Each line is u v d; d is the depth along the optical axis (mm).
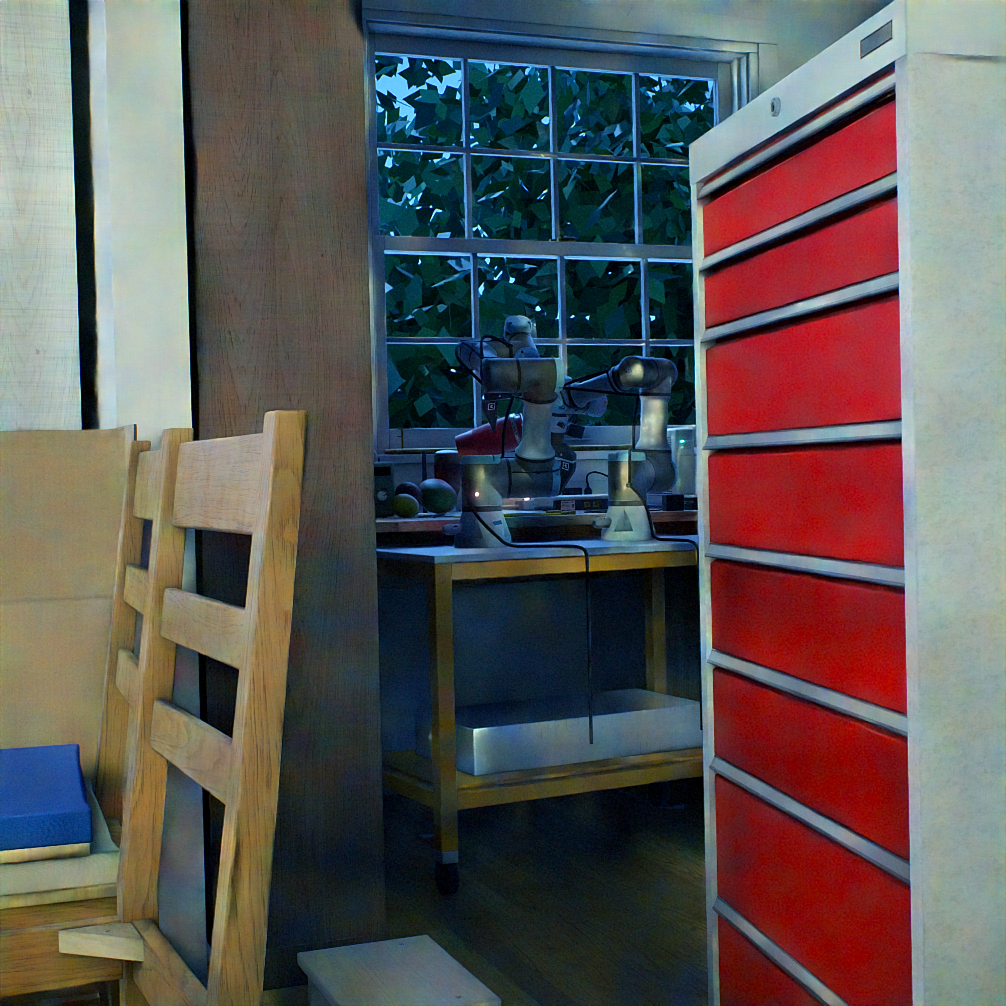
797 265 1798
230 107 2539
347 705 2623
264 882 1173
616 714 3405
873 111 1620
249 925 1168
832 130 1727
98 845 1630
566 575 4247
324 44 2596
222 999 1160
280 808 2582
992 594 1512
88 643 2089
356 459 2624
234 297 2545
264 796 1172
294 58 2577
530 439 3371
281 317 2574
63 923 1514
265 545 1171
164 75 2470
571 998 2503
